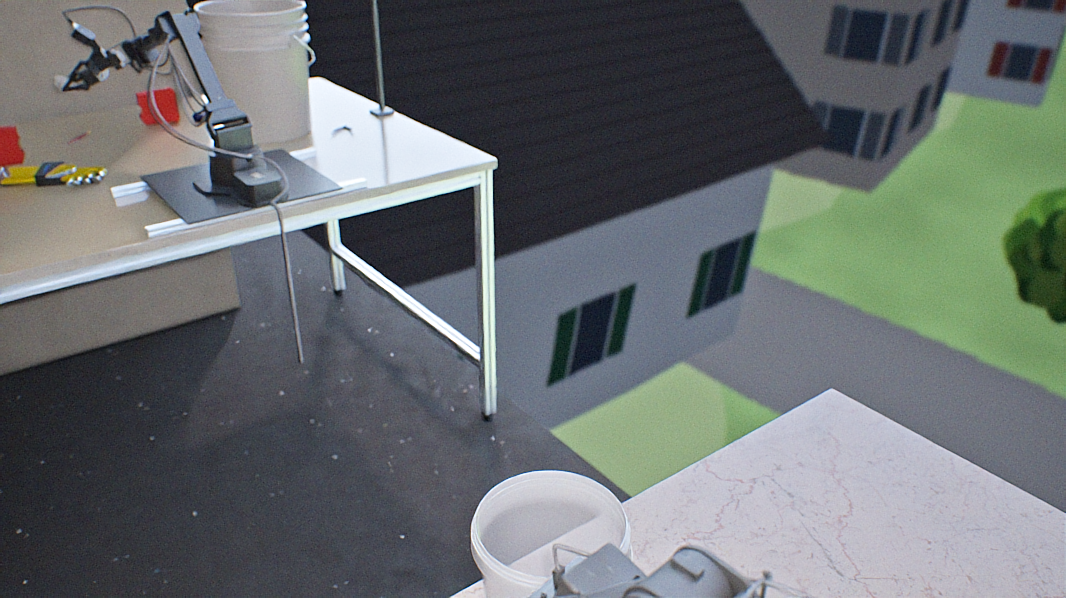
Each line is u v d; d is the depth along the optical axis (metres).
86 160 2.330
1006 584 1.203
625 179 14.361
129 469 2.552
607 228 14.580
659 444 14.142
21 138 2.499
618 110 14.175
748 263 13.547
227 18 2.288
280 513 2.389
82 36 2.248
